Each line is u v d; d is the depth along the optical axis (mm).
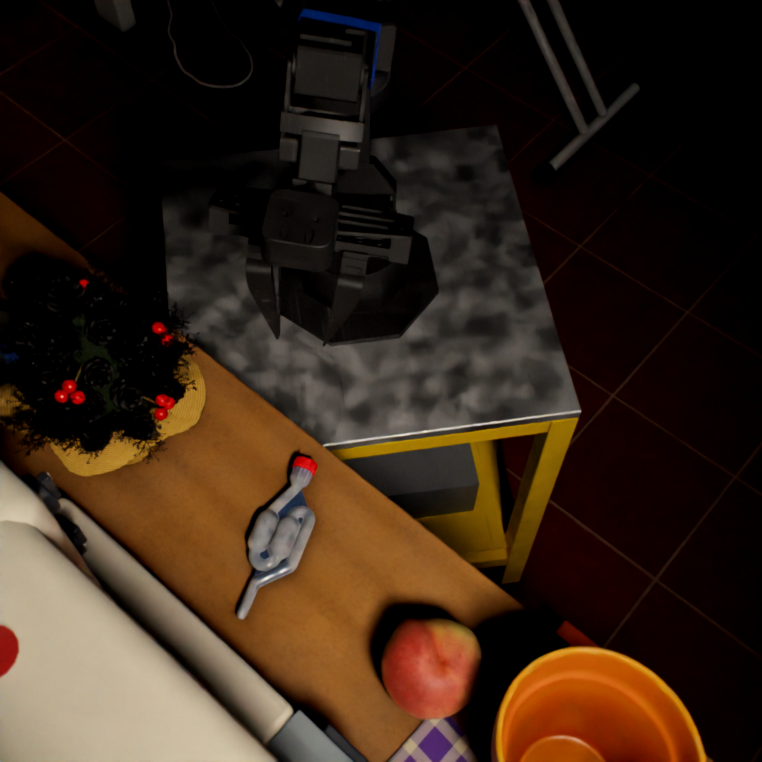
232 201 729
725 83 2295
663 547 1713
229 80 2302
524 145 2202
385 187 1118
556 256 2041
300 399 1168
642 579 1683
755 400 1865
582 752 804
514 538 1487
